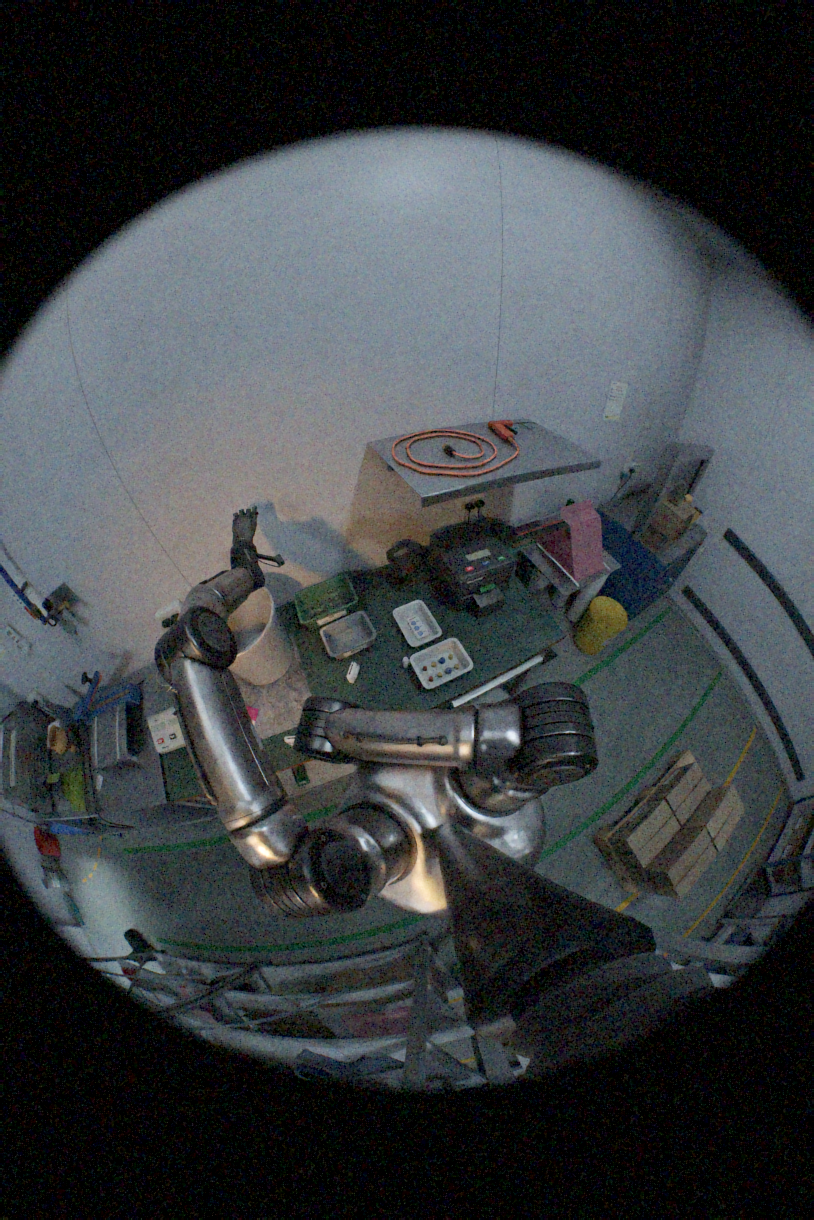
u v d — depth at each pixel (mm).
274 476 739
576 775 297
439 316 553
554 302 568
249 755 274
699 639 1814
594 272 452
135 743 727
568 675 1735
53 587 470
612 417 1079
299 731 398
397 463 699
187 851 1027
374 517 1020
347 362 583
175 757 725
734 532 1275
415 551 1243
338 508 926
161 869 888
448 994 554
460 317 570
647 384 968
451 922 82
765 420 674
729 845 804
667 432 1337
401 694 889
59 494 348
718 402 943
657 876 667
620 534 1504
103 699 750
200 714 260
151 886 771
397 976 559
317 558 1037
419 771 447
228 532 786
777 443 670
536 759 285
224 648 332
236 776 242
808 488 567
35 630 465
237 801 228
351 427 736
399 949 761
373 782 437
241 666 753
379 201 199
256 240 203
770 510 929
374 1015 309
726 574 1444
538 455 738
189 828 1126
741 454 982
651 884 688
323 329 485
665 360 853
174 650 286
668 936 201
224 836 1142
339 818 349
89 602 608
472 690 971
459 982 657
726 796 736
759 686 1257
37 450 212
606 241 307
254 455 663
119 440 402
